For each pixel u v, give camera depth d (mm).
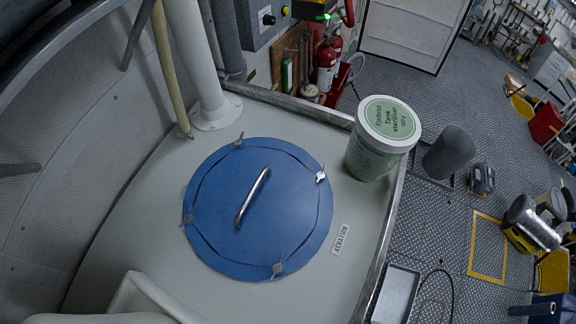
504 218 1126
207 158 347
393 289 993
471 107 1762
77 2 120
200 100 363
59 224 213
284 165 340
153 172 342
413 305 896
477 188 1194
